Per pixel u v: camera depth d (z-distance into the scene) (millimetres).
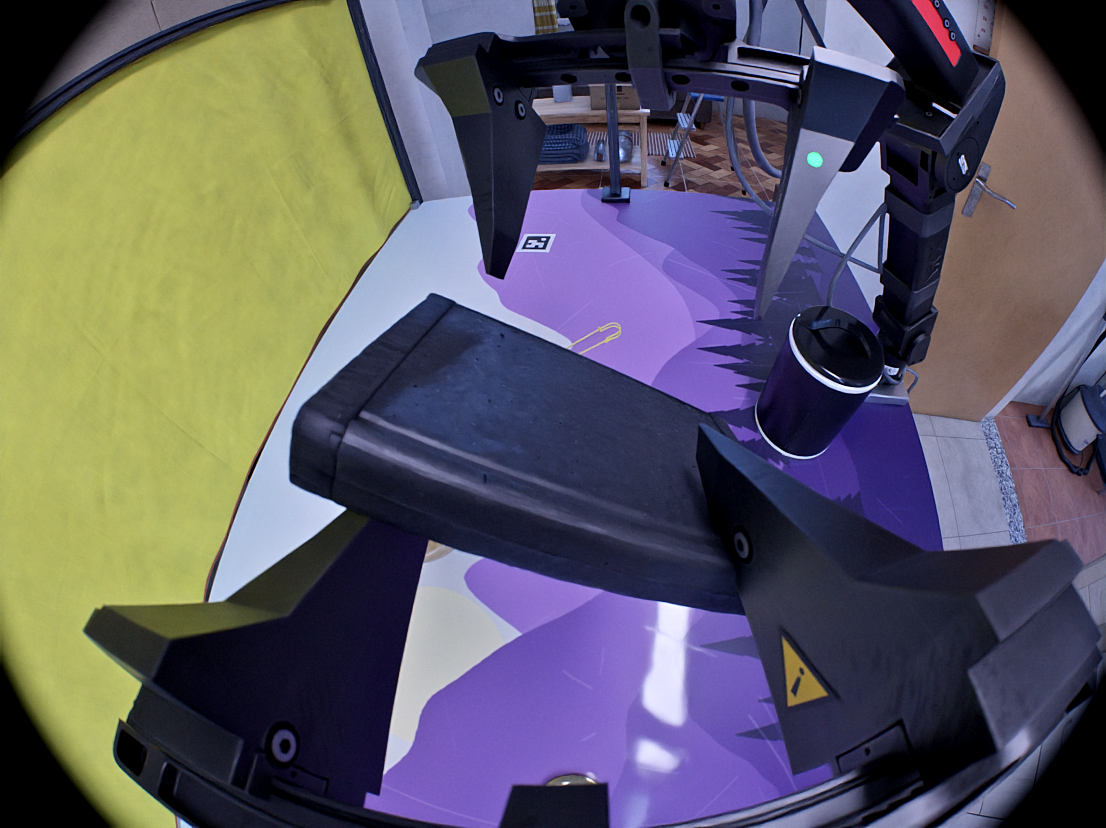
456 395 86
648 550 73
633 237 699
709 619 347
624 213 752
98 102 138
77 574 196
